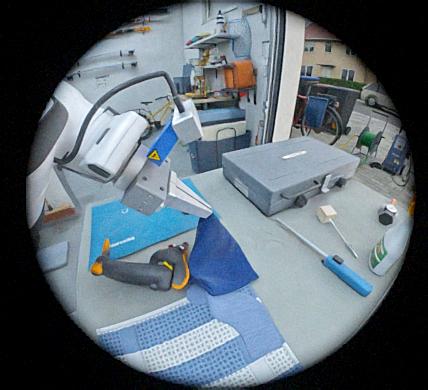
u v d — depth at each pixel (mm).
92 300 305
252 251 407
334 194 583
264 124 1655
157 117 3511
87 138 163
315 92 3357
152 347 247
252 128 1990
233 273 358
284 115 1647
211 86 2546
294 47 1291
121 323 274
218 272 351
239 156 610
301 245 416
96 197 1746
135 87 3017
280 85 1436
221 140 1860
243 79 1593
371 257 354
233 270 364
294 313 292
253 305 303
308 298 312
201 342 257
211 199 571
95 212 510
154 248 416
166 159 277
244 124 1906
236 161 579
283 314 292
